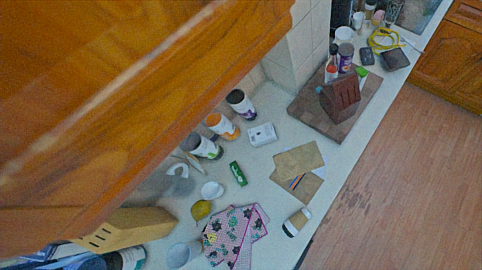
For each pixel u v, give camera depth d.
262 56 0.319
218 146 0.660
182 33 0.181
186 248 0.561
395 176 1.580
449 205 1.502
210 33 0.202
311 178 0.662
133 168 0.227
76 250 0.425
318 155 0.692
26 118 0.128
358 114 0.709
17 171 0.135
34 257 0.378
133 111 0.178
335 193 0.648
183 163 0.598
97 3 0.126
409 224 1.452
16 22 0.104
